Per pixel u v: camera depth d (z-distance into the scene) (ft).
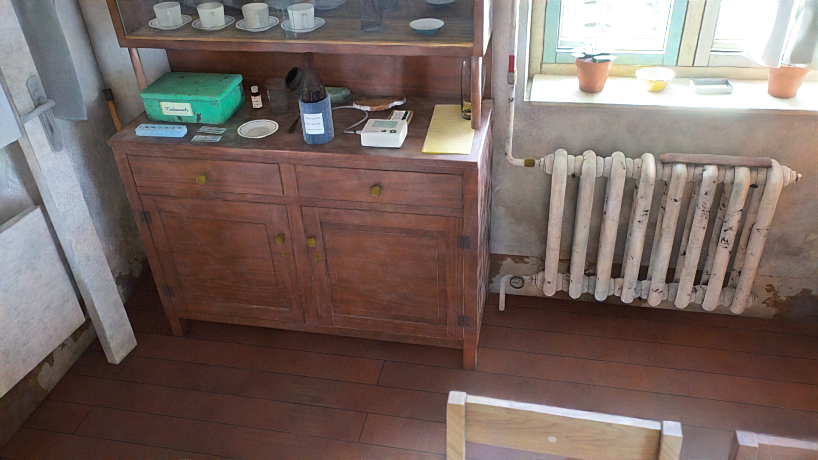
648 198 7.332
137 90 8.619
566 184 8.087
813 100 7.073
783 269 8.118
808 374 7.752
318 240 7.435
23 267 6.891
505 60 7.407
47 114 6.830
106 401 7.946
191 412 7.737
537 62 8.007
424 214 6.966
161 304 9.374
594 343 8.320
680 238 8.171
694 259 7.624
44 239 7.081
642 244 7.685
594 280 8.287
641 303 8.813
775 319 8.518
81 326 8.589
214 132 7.224
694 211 7.649
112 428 7.608
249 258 7.814
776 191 6.987
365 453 7.146
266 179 7.125
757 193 7.392
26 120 6.406
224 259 7.904
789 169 7.057
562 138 7.771
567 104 7.393
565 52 7.878
